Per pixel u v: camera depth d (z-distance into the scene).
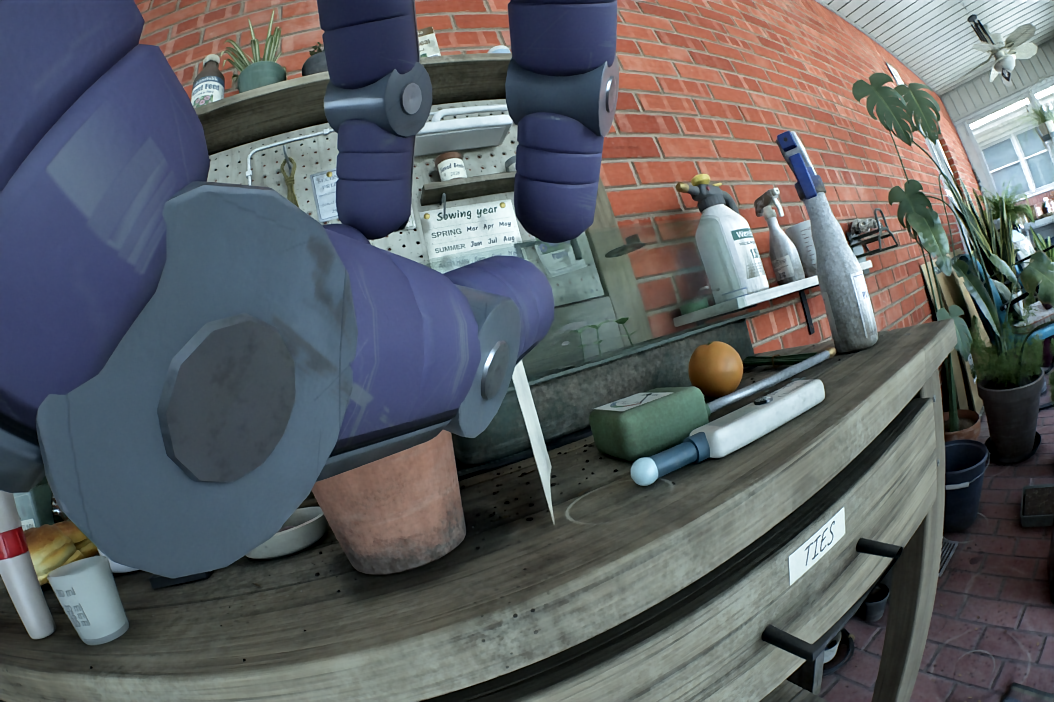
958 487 0.782
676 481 0.203
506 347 0.058
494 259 0.075
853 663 0.640
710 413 0.294
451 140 0.679
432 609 0.139
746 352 0.477
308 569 0.204
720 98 1.041
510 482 0.304
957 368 1.329
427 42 0.680
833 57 1.455
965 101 2.344
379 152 0.088
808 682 0.623
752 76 1.124
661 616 0.169
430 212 0.715
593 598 0.137
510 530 0.206
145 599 0.164
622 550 0.149
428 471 0.187
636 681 0.150
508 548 0.183
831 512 0.194
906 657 0.262
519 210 0.092
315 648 0.118
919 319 1.317
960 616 0.513
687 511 0.163
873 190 1.304
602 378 0.417
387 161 0.089
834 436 0.183
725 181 0.987
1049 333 0.855
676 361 0.444
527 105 0.076
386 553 0.176
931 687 0.400
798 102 1.199
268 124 0.615
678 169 0.939
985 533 0.685
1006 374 0.888
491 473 0.351
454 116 0.754
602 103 0.072
